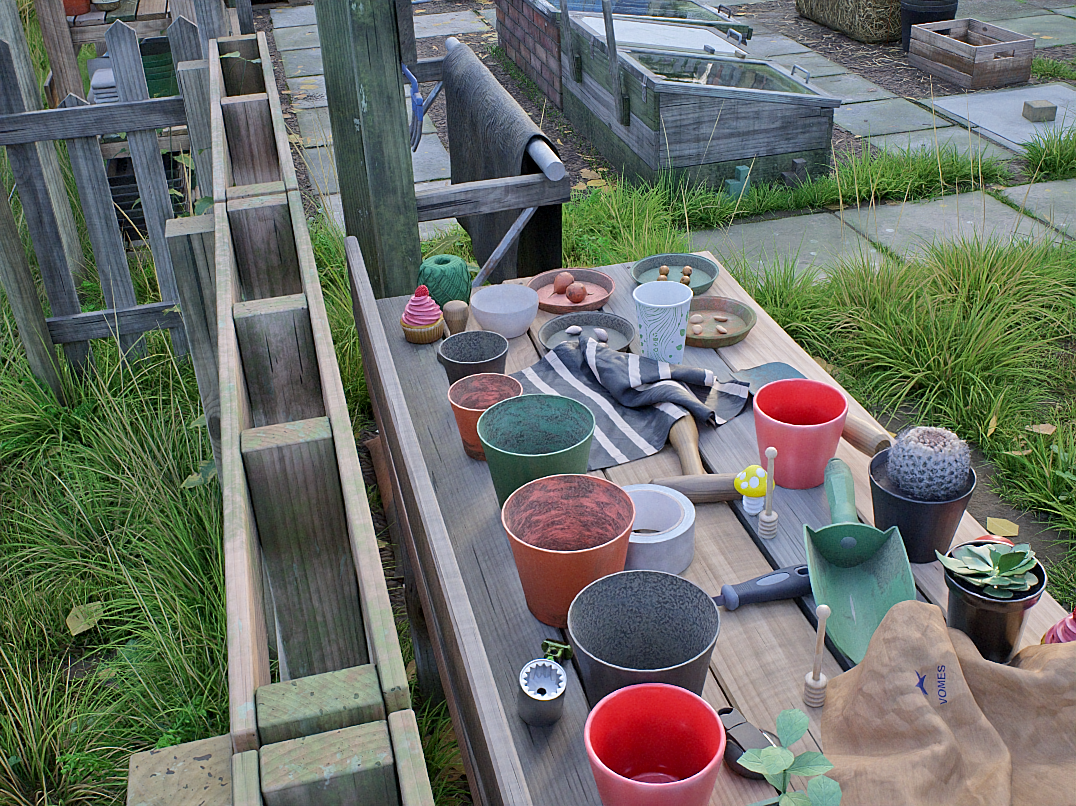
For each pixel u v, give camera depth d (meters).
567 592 1.123
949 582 1.068
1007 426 2.839
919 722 0.951
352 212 2.802
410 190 1.903
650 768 0.985
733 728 1.012
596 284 1.848
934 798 0.920
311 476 1.180
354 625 1.284
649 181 4.227
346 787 0.794
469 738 1.042
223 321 1.406
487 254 2.468
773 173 4.364
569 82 5.179
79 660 2.191
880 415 2.909
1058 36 6.167
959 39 5.816
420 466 1.223
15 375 3.357
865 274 3.380
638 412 1.506
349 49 2.619
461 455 1.443
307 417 1.500
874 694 0.984
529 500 1.191
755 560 1.240
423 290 1.688
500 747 0.885
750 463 1.395
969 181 4.387
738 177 4.256
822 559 1.203
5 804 1.988
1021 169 4.477
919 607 1.005
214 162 1.930
